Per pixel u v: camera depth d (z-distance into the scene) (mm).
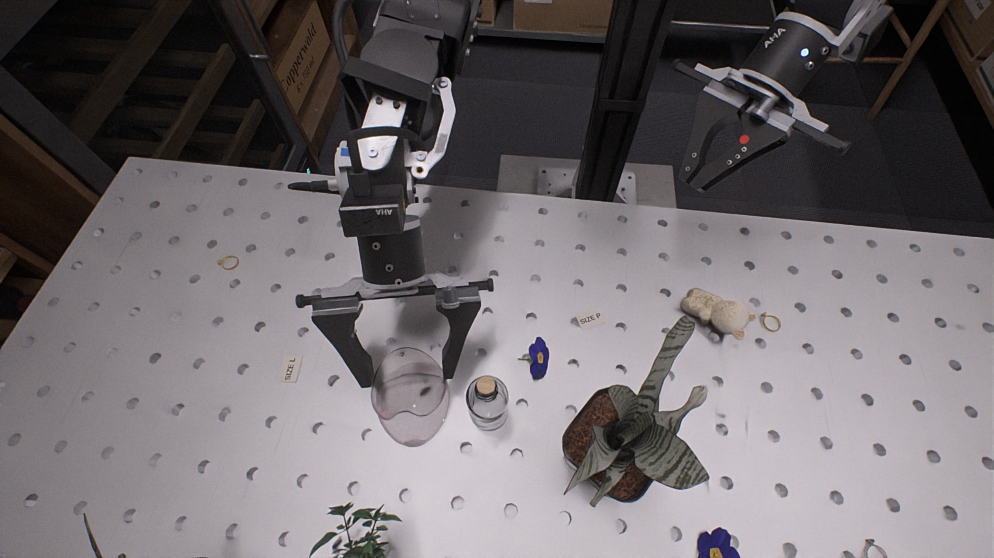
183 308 542
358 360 438
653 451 320
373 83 360
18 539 431
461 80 1823
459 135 1684
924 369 499
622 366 507
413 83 369
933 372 497
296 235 589
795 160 1613
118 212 608
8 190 797
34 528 435
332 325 424
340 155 364
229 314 538
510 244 579
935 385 491
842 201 1528
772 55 401
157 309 541
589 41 1807
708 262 572
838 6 383
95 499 447
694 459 288
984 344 512
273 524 435
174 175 645
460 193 618
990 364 501
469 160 1628
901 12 1888
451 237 585
